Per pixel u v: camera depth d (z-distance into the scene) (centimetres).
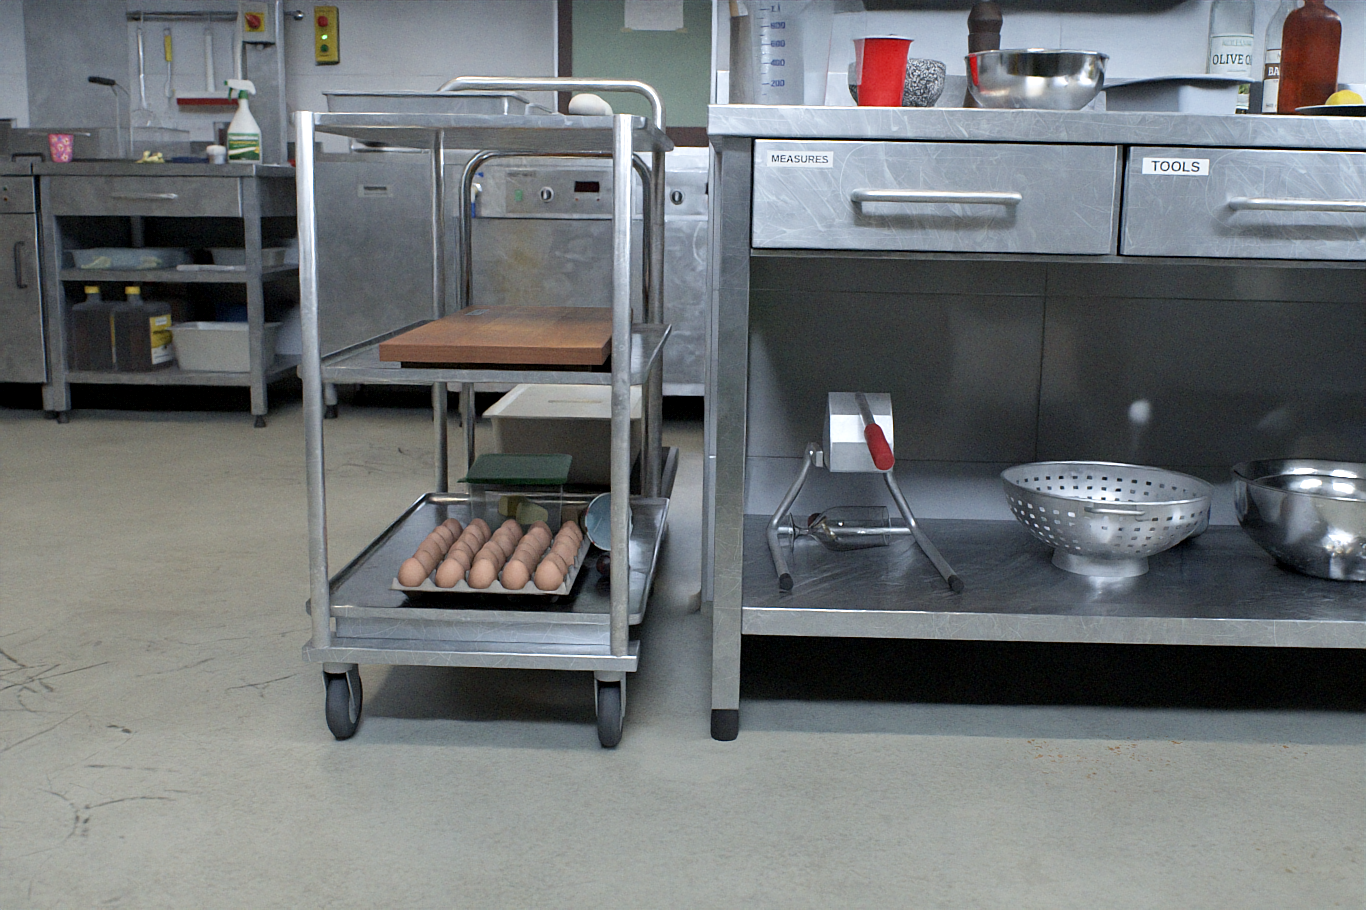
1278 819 170.6
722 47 235.5
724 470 186.5
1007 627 189.0
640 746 191.5
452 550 202.0
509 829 165.4
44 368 447.9
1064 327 242.1
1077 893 151.6
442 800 173.0
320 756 185.9
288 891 149.3
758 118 174.9
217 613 248.9
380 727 196.6
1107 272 240.0
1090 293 240.8
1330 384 242.1
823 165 176.4
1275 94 223.5
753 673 222.1
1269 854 161.2
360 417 474.9
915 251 180.9
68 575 271.8
